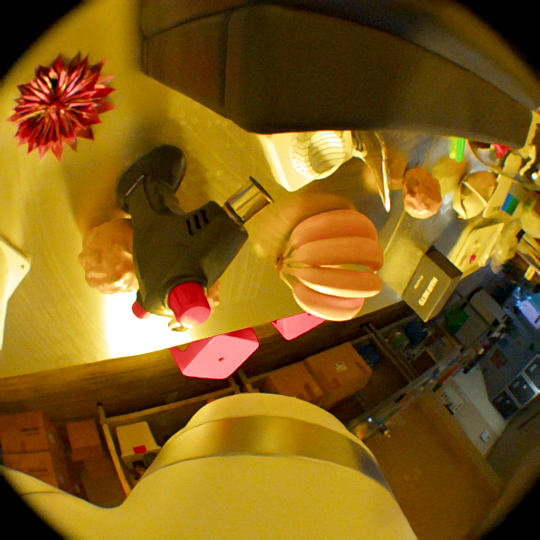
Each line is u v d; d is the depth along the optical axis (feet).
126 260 0.709
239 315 1.437
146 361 5.484
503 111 0.310
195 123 0.761
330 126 0.216
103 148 0.667
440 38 0.172
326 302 1.221
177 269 0.507
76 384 4.862
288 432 0.220
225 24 0.165
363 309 2.105
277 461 0.175
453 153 1.448
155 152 0.736
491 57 0.202
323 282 1.163
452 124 0.276
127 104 0.623
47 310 0.866
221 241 0.518
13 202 0.588
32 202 0.629
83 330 1.013
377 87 0.204
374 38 0.168
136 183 0.731
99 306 0.990
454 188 1.702
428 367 9.238
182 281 0.505
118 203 0.774
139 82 0.597
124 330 1.129
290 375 7.192
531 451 7.458
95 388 5.224
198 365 3.697
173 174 0.772
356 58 0.177
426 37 0.173
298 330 4.339
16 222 0.627
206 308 0.506
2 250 0.623
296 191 1.114
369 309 2.162
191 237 0.508
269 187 1.043
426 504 7.281
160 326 1.221
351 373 7.400
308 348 8.575
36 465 3.784
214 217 0.503
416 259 2.047
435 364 8.534
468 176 1.670
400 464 8.635
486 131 0.320
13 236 0.644
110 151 0.684
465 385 17.541
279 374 7.148
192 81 0.255
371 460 0.227
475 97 0.262
